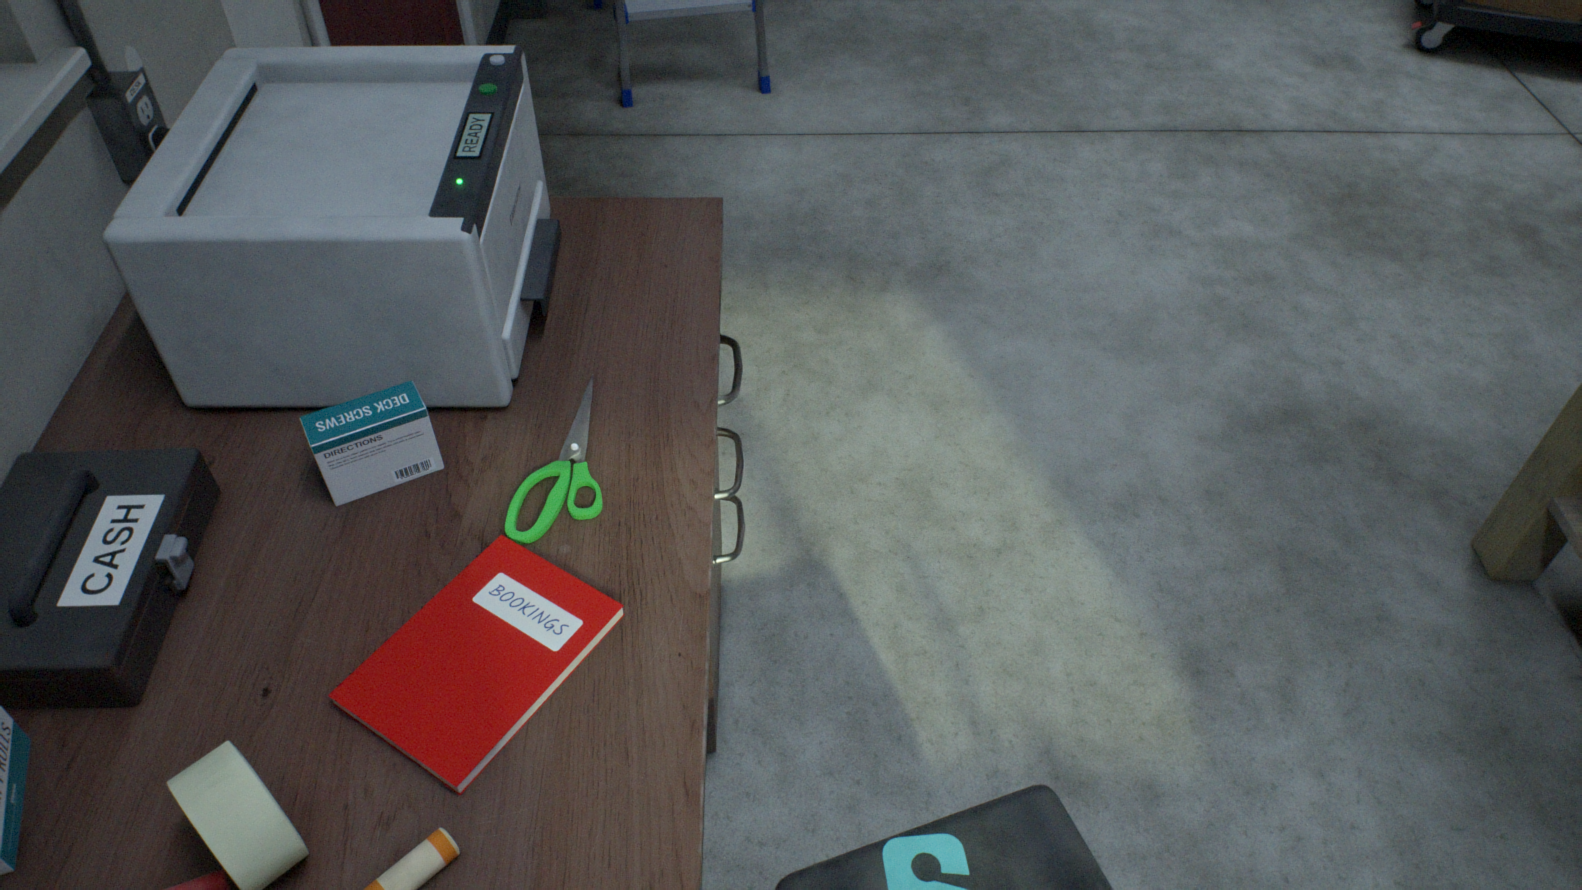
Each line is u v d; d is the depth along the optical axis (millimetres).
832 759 1742
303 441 1173
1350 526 2055
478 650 975
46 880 852
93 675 919
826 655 1872
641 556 1062
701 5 3022
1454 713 1785
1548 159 2905
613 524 1090
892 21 3451
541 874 853
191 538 1058
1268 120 3036
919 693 1821
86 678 923
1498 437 2208
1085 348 2402
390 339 1123
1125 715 1792
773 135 3009
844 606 1940
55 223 1213
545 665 963
